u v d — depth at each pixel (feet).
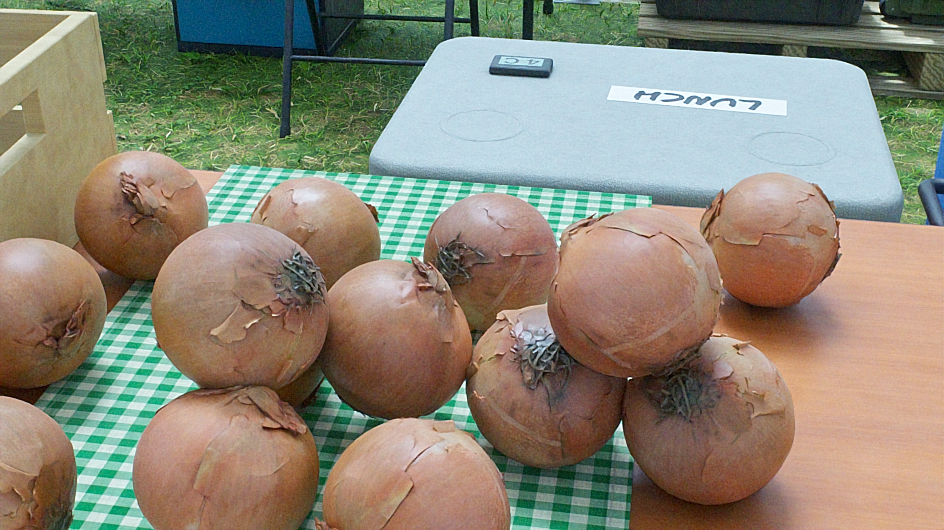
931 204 3.750
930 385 2.001
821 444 1.859
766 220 2.077
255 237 1.603
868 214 3.160
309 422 1.895
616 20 11.635
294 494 1.543
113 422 1.892
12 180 2.138
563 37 11.153
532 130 3.552
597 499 1.736
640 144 3.465
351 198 2.106
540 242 2.017
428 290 1.726
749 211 2.097
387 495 1.416
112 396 1.954
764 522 1.700
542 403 1.681
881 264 2.367
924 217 7.856
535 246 2.007
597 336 1.562
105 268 2.236
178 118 9.262
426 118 3.630
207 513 1.491
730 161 3.363
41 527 1.494
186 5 10.486
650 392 1.671
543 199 2.607
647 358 1.572
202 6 10.466
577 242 1.625
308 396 1.881
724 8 9.986
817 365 2.052
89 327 1.915
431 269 1.773
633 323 1.539
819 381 2.009
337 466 1.493
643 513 1.716
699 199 3.225
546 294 2.049
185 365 1.583
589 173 3.287
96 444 1.843
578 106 3.723
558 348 1.693
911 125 9.330
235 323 1.538
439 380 1.712
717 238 2.160
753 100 3.773
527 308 1.782
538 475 1.783
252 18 10.444
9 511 1.456
